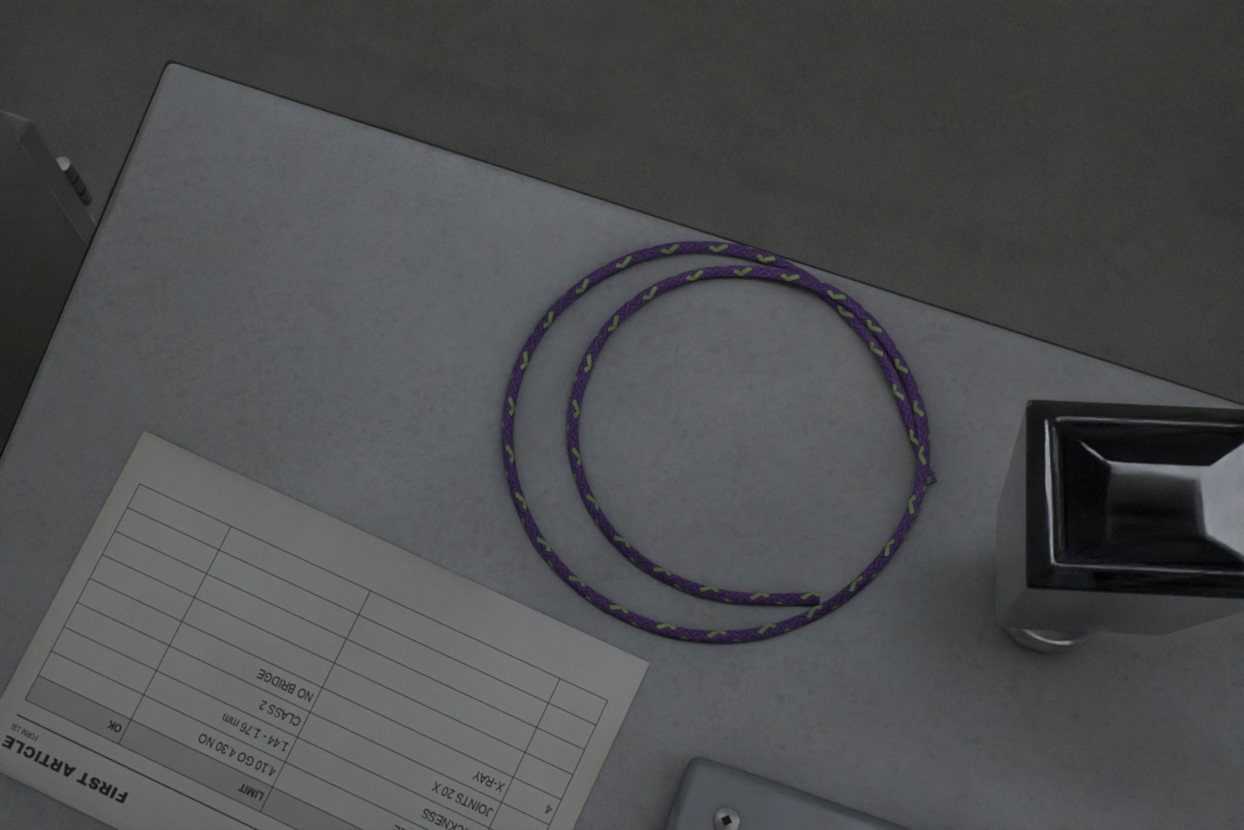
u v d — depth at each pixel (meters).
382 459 0.885
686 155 1.876
